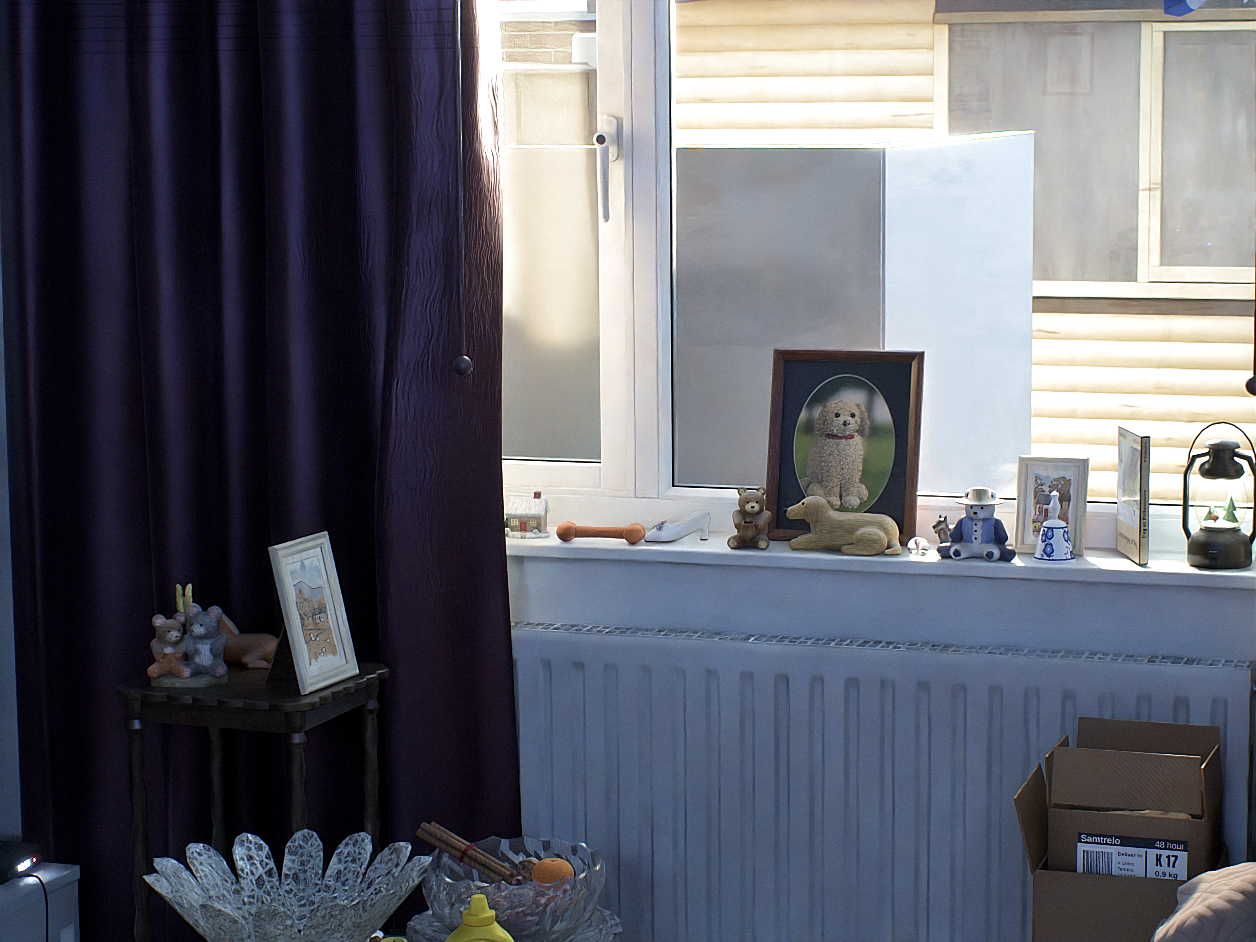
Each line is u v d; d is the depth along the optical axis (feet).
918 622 14.006
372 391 14.579
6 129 14.627
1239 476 13.531
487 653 14.290
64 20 14.678
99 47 14.794
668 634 14.163
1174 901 12.504
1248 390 12.619
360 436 14.574
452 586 14.147
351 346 14.502
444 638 14.152
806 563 14.036
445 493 14.085
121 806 15.363
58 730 15.060
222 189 14.739
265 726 13.255
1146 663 13.340
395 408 13.998
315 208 14.218
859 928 13.939
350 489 14.554
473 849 12.906
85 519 15.111
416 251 13.957
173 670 13.532
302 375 14.239
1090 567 13.610
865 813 13.848
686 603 14.373
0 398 15.452
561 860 12.818
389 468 14.014
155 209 14.377
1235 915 11.361
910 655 13.681
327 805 14.543
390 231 14.521
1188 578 13.453
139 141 14.372
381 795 14.886
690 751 14.089
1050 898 12.665
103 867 15.397
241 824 15.202
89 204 14.894
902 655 13.693
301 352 14.231
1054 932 12.660
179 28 14.308
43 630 14.876
